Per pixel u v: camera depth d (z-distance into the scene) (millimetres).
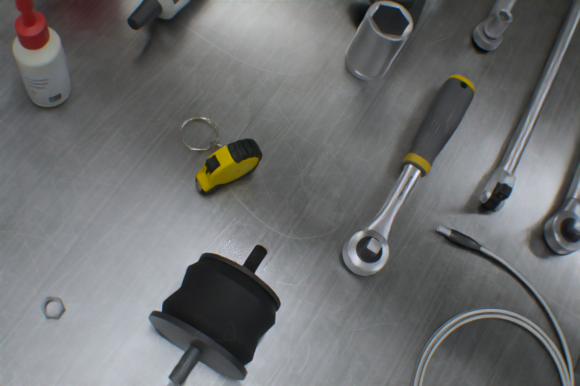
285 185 461
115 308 406
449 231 467
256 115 477
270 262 438
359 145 485
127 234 425
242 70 489
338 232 456
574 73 560
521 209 494
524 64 550
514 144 501
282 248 444
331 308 435
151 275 419
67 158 436
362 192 471
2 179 421
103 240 421
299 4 523
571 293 477
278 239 445
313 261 445
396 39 451
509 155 496
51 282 403
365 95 503
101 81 462
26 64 389
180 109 466
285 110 483
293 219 453
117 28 481
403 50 527
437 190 485
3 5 469
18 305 394
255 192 455
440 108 485
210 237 436
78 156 438
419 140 477
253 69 491
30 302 396
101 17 482
